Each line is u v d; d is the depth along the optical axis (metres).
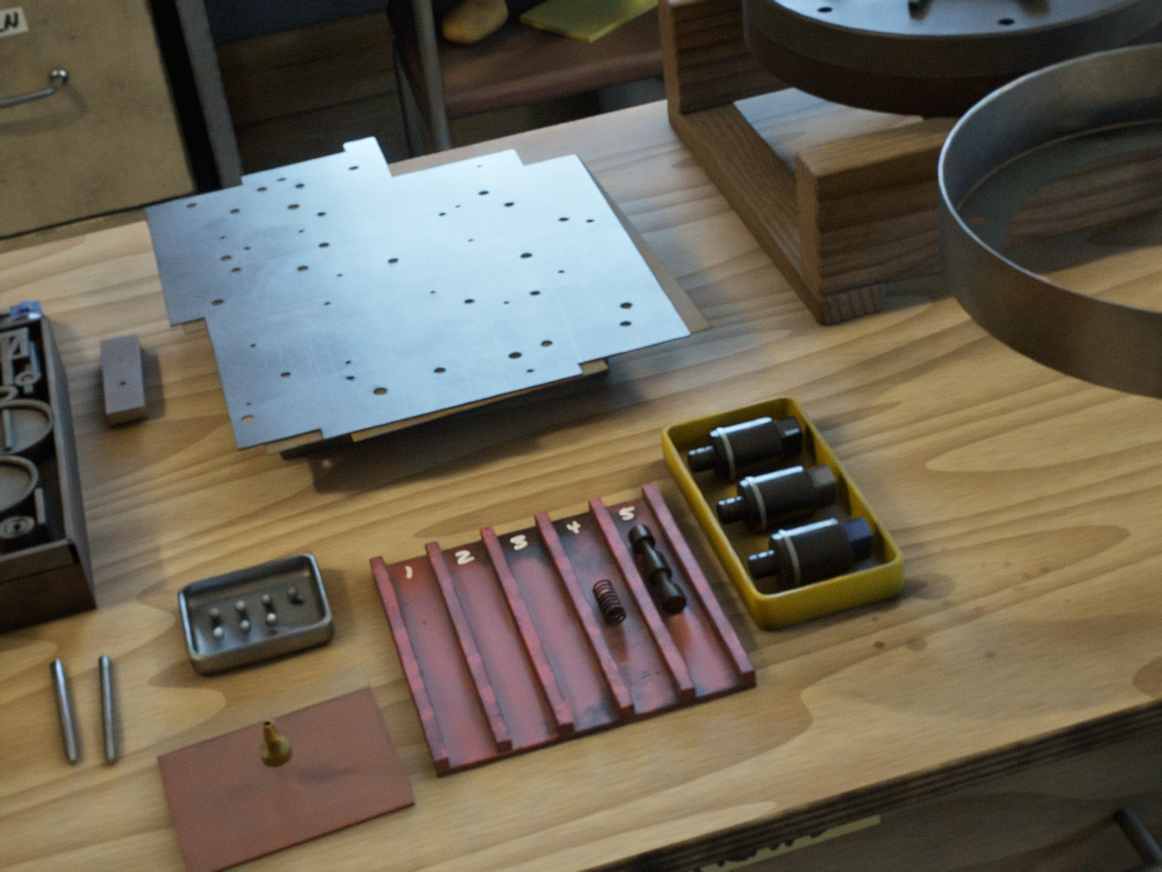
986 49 1.057
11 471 1.012
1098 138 1.047
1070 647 0.880
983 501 0.969
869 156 1.060
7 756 0.899
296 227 1.190
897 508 0.972
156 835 0.848
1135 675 0.861
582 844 0.817
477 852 0.820
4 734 0.911
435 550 0.968
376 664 0.922
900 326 1.102
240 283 1.143
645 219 1.230
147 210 1.228
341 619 0.951
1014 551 0.937
